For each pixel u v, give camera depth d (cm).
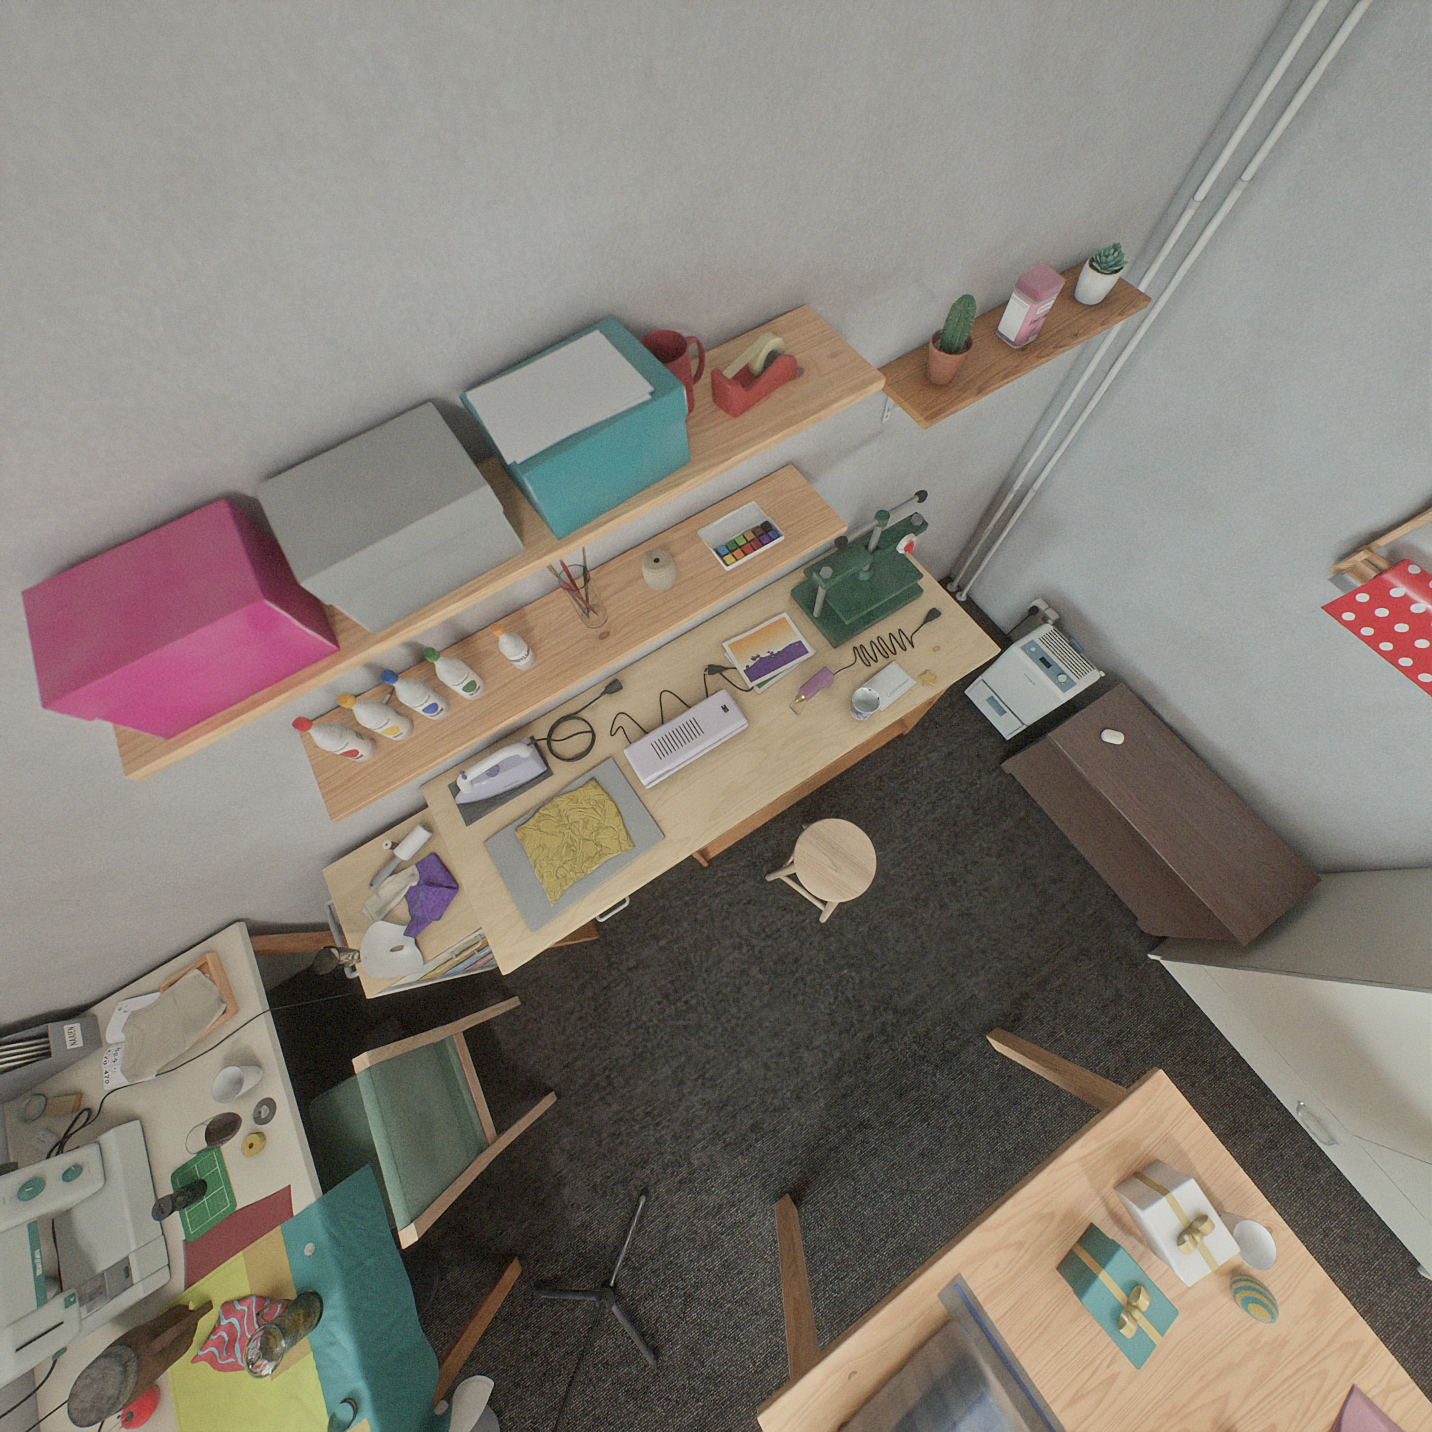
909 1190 187.7
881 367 119.3
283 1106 139.5
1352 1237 178.5
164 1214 125.0
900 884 223.2
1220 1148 119.5
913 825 231.3
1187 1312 110.3
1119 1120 122.0
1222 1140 188.9
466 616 111.2
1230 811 183.4
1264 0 97.3
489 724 108.4
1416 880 156.1
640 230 71.8
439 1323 180.5
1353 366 118.6
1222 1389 106.2
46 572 66.1
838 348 90.6
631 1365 174.9
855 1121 195.3
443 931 147.6
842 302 99.6
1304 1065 166.9
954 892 221.2
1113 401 164.4
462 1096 162.4
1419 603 121.9
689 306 84.0
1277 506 143.5
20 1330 105.9
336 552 63.6
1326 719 160.6
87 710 60.9
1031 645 203.6
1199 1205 108.5
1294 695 164.7
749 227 79.3
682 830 147.1
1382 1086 146.1
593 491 75.8
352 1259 131.9
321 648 72.1
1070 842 226.2
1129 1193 114.5
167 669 62.2
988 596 257.7
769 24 62.1
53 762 86.8
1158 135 109.6
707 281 82.4
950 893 221.1
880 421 136.0
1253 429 139.2
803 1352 121.8
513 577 77.9
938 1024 204.9
